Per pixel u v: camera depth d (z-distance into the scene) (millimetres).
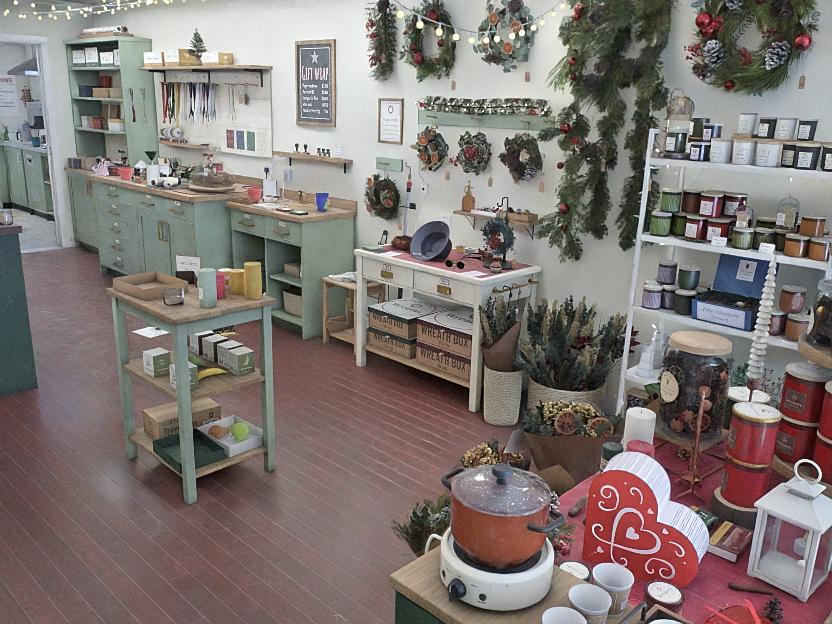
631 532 1394
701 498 1682
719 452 1936
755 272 3087
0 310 3874
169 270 5719
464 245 4479
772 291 1805
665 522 1367
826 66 2949
